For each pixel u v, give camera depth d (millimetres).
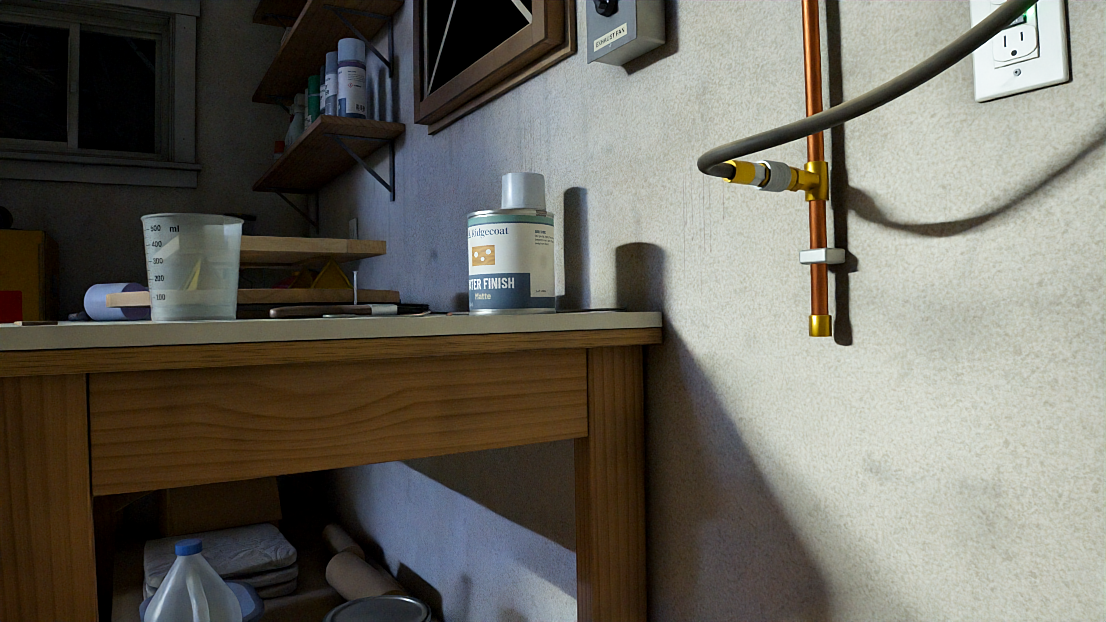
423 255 1595
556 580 1125
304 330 667
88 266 2215
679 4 858
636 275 940
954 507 577
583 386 866
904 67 609
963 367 570
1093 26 481
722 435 808
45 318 1818
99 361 579
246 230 2467
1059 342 507
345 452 716
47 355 560
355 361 723
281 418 685
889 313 628
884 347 632
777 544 740
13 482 569
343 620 1090
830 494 683
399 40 1719
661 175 893
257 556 1663
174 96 2339
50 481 583
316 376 703
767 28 741
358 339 694
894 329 624
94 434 602
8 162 2088
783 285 731
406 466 1714
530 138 1175
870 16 636
